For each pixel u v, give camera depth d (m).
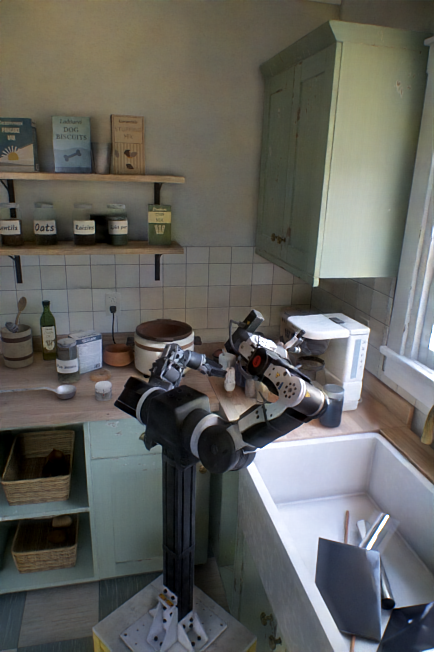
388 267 1.656
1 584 1.842
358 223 1.576
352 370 1.644
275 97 1.912
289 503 1.563
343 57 1.391
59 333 2.163
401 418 1.646
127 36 1.845
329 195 1.521
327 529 1.452
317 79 1.529
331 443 1.529
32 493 1.778
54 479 1.766
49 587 1.973
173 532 1.174
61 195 1.981
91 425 1.675
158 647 1.251
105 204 2.033
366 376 1.868
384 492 1.518
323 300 2.258
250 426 0.931
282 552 1.102
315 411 0.886
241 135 2.067
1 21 1.734
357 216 1.567
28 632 1.772
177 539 1.166
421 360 1.608
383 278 1.751
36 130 1.880
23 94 1.829
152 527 1.891
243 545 1.557
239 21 1.917
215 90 1.983
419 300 1.559
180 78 1.938
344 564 1.231
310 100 1.588
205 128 2.024
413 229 1.546
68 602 1.908
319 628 0.905
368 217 1.577
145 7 1.825
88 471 1.733
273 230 2.003
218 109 2.010
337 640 0.863
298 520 1.488
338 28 1.361
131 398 1.155
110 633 1.301
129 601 1.404
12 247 1.835
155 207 1.941
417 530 1.352
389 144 1.511
